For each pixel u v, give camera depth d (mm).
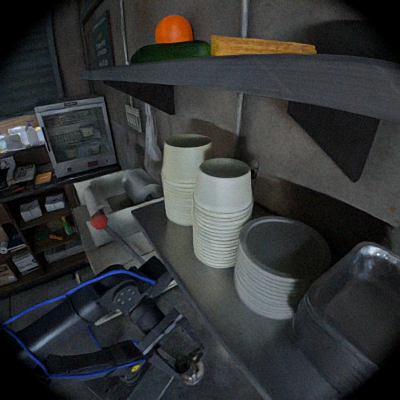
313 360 197
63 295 351
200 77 139
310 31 295
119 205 735
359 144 250
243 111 470
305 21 295
